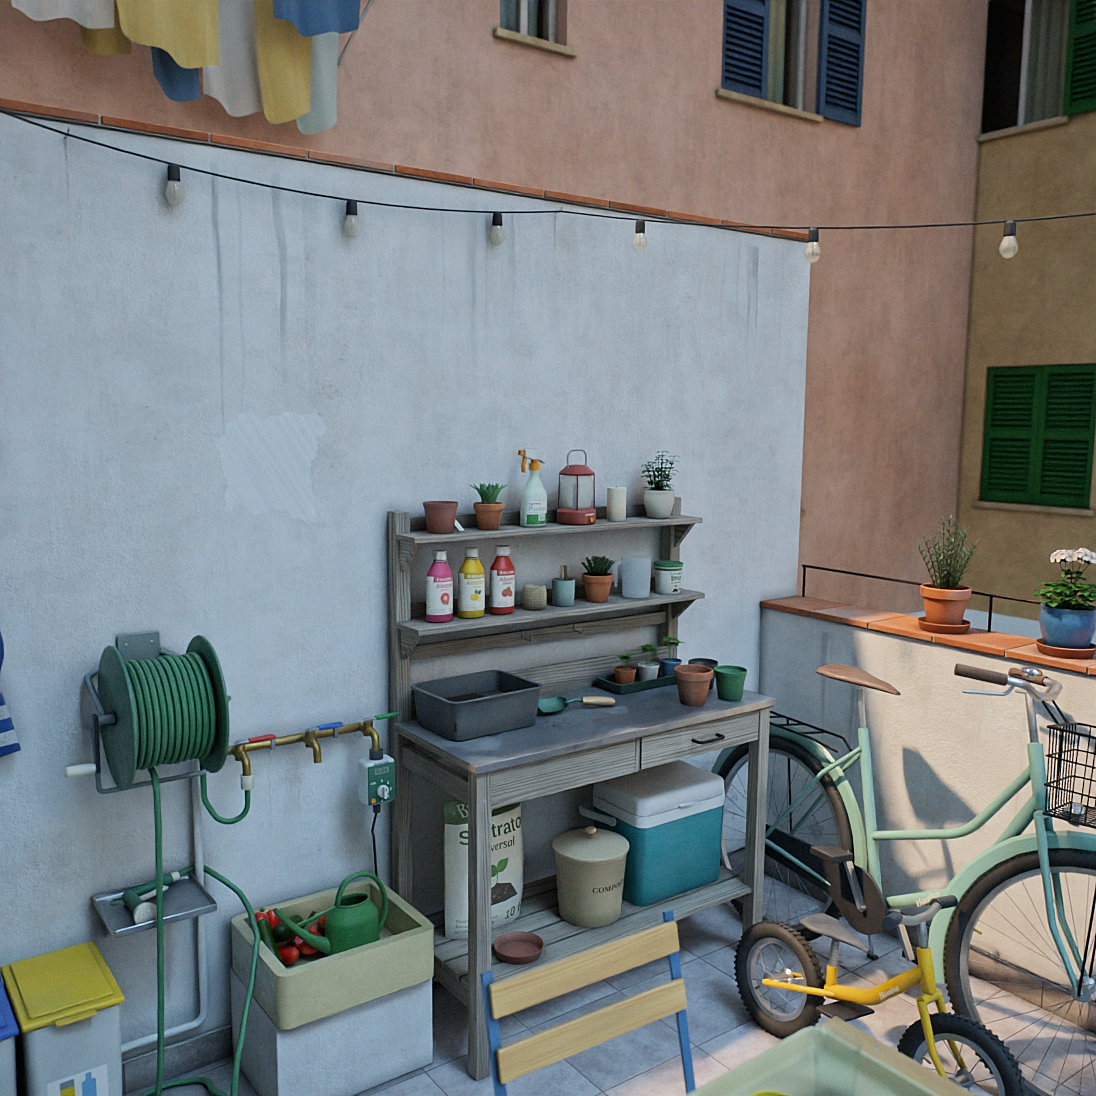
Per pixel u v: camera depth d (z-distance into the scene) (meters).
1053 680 2.846
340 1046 2.572
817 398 8.121
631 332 3.328
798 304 3.780
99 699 2.358
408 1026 2.686
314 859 2.863
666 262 3.383
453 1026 2.913
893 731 3.403
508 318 3.045
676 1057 2.782
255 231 2.576
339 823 2.897
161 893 2.367
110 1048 2.245
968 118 8.886
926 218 8.692
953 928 2.723
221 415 2.576
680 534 3.432
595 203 3.170
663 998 1.846
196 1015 2.709
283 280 2.632
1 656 2.277
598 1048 2.818
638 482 3.415
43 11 4.356
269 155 2.578
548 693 3.213
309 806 2.836
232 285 2.557
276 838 2.789
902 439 8.829
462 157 6.034
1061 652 2.943
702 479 3.588
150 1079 2.642
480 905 2.617
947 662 3.222
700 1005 3.029
